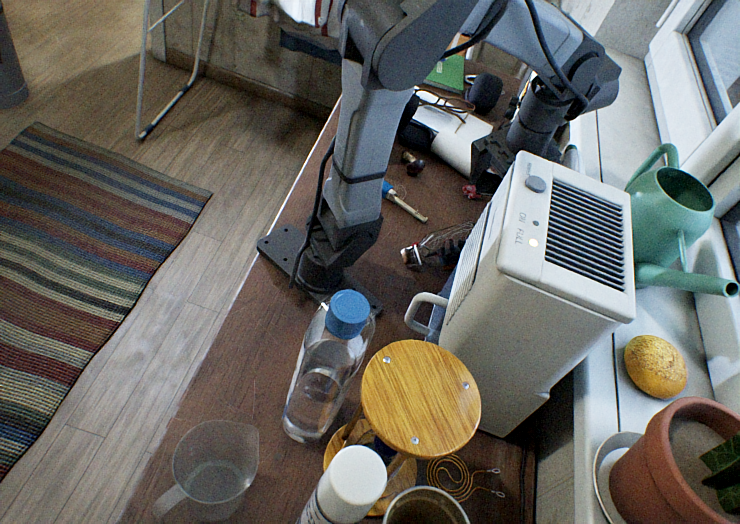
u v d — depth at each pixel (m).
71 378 1.437
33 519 1.236
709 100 0.857
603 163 0.868
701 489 0.438
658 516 0.451
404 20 0.443
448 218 0.931
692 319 0.695
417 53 0.467
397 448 0.446
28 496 1.260
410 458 0.641
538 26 0.511
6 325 1.482
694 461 0.453
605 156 0.883
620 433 0.536
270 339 0.699
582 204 0.565
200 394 0.631
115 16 2.473
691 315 0.700
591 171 0.844
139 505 0.545
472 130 1.092
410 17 0.441
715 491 0.440
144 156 1.999
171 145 2.070
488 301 0.515
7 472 1.277
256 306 0.724
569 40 0.562
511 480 0.668
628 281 0.506
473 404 0.486
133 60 2.318
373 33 0.458
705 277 0.537
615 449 0.538
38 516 1.241
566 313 0.495
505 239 0.498
